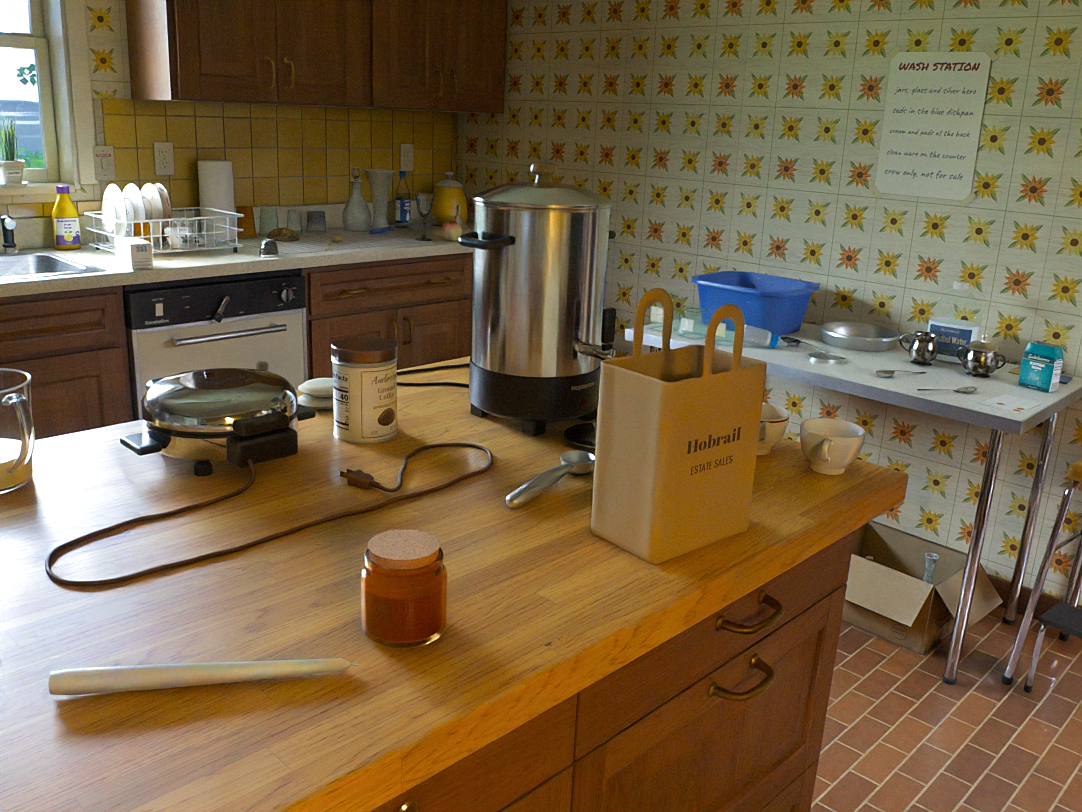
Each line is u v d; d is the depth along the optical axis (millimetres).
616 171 3645
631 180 3602
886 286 2967
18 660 802
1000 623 2778
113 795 649
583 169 3760
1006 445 2791
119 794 651
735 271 3210
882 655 2585
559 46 3731
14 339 2557
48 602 899
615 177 3654
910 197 2861
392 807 797
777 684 1311
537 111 3877
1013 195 2651
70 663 802
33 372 2609
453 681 805
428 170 4174
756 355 2680
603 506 1084
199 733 721
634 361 1087
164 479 1211
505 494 1212
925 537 3024
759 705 1284
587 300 1403
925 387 2418
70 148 3102
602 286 1432
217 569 981
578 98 3712
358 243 3463
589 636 885
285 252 3172
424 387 1671
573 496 1215
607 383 1045
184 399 1214
